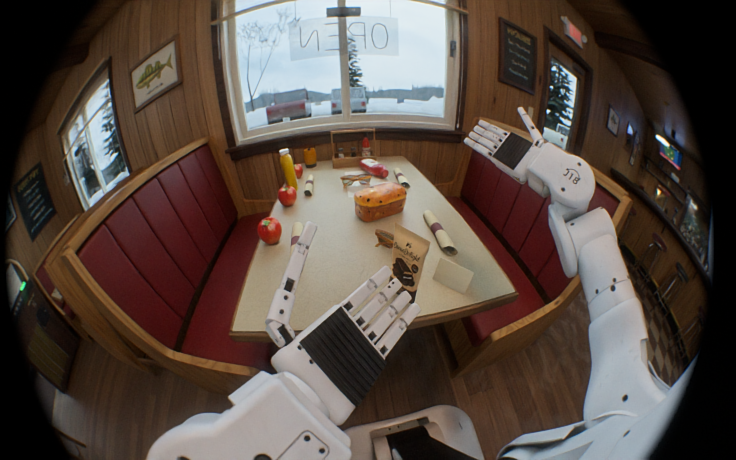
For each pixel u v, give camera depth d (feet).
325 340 0.517
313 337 0.501
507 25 2.036
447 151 4.256
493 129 1.104
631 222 3.895
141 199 1.657
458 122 3.762
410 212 2.383
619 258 0.352
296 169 3.161
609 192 1.178
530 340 2.699
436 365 3.229
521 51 2.420
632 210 3.195
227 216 3.932
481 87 3.242
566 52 2.013
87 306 1.283
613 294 0.328
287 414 0.249
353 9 1.922
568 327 3.135
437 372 3.124
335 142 3.890
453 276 1.496
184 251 2.491
